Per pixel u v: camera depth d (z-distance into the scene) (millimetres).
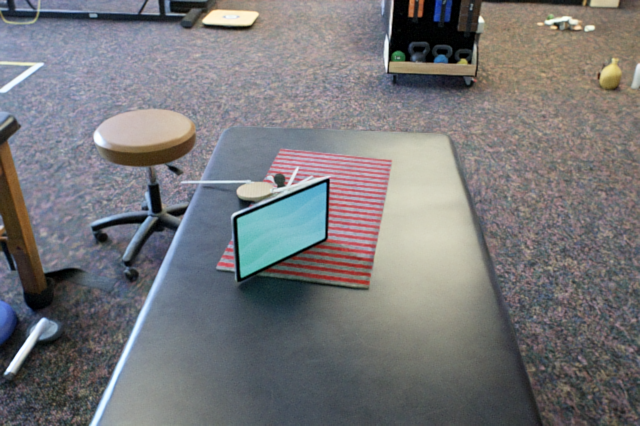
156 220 2636
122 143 2323
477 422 1000
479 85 4570
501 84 4598
